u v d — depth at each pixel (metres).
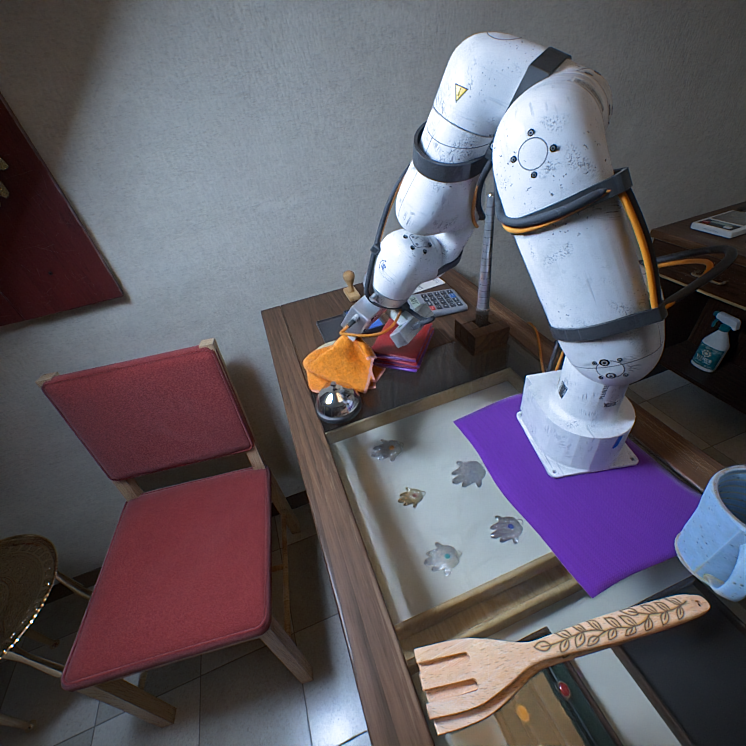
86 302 0.852
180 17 0.668
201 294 0.952
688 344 1.793
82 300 0.847
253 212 0.885
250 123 0.786
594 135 0.261
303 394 0.739
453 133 0.375
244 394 1.170
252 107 0.771
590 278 0.301
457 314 0.891
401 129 0.890
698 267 1.258
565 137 0.261
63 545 1.270
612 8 0.899
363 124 0.857
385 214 0.519
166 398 0.961
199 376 0.953
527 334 0.798
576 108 0.259
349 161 0.892
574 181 0.270
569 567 0.440
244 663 1.178
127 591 0.918
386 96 0.841
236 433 1.061
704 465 0.520
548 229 0.294
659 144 1.162
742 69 1.113
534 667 0.370
